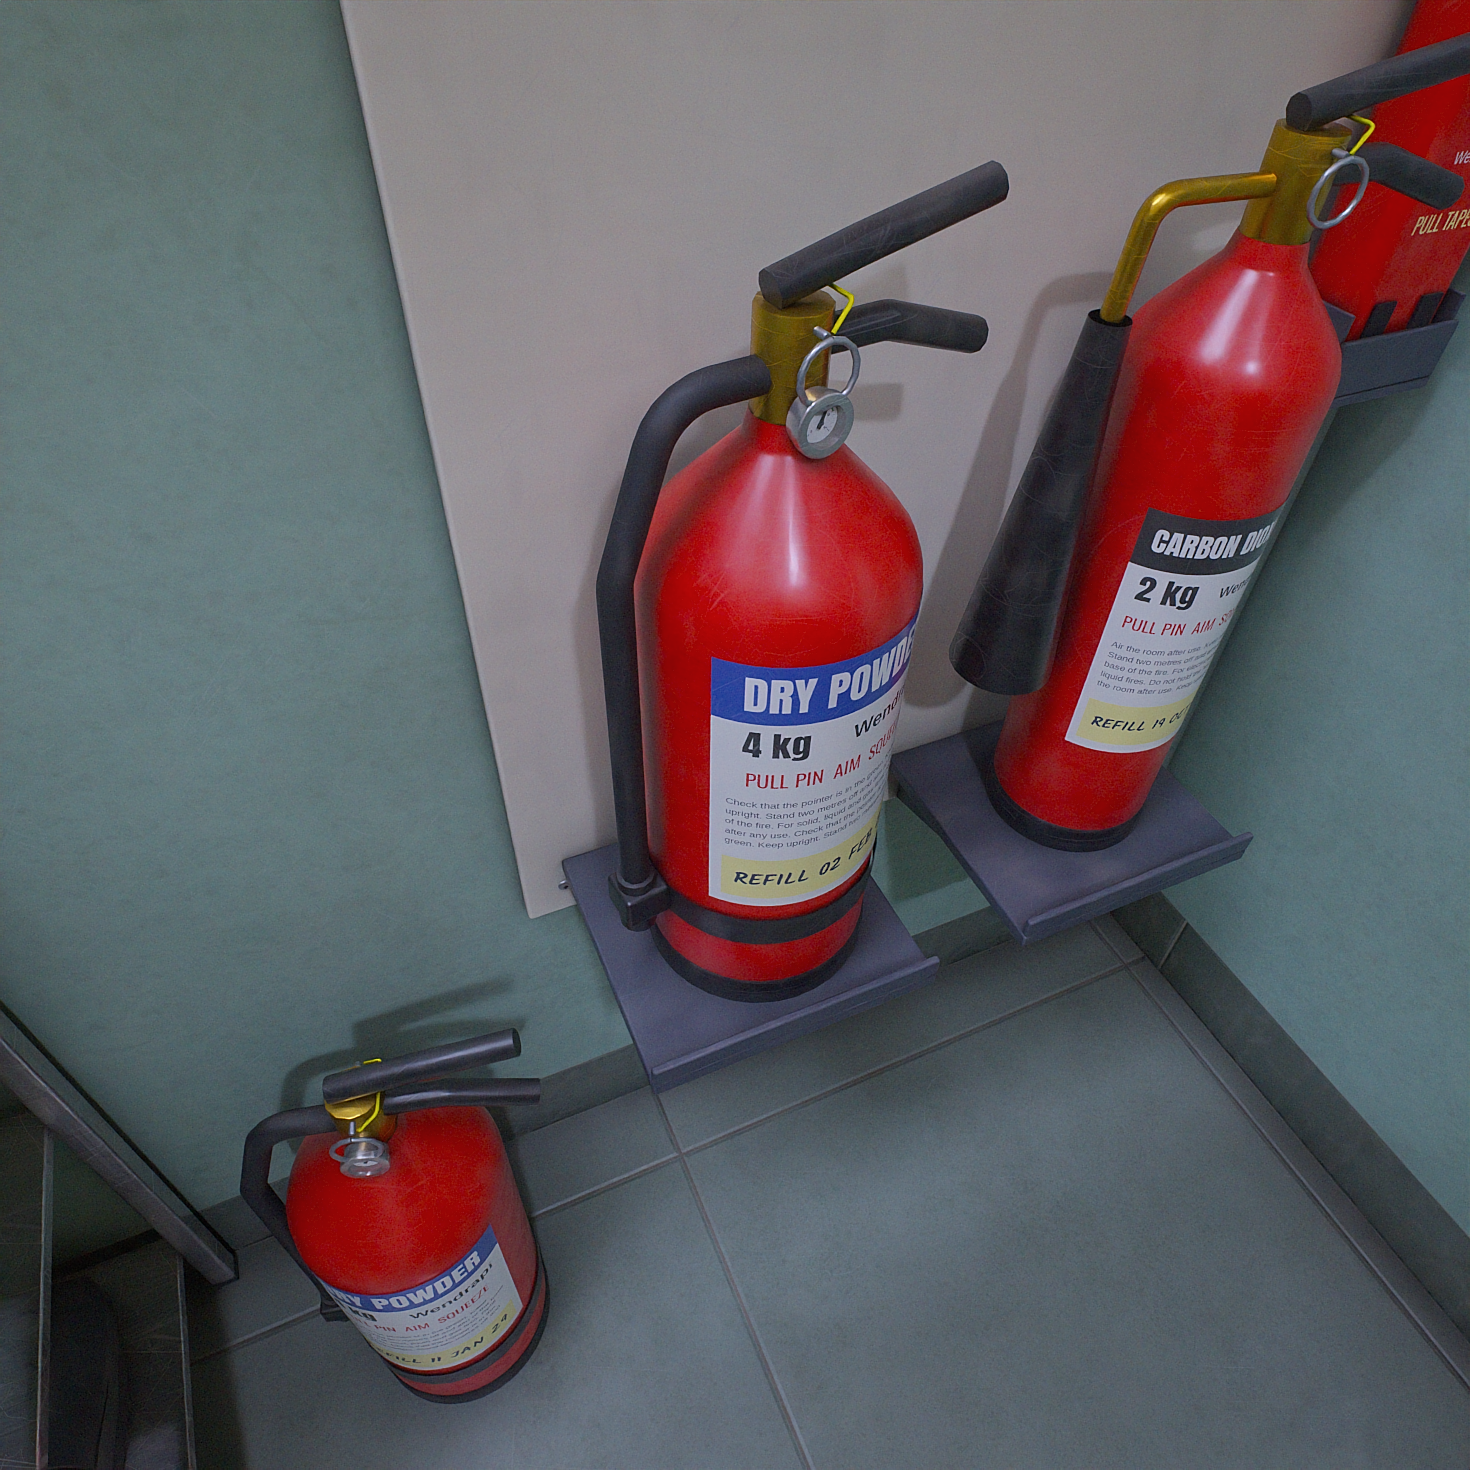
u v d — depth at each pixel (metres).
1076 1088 1.068
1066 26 0.479
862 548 0.449
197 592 0.499
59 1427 0.694
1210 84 0.532
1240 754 0.966
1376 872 0.863
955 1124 1.037
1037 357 0.606
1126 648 0.618
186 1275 0.917
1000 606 0.598
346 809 0.632
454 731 0.627
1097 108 0.514
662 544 0.462
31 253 0.384
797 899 0.582
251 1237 0.927
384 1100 0.616
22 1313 0.599
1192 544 0.561
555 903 0.764
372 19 0.370
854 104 0.462
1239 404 0.505
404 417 0.484
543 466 0.518
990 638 0.612
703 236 0.474
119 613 0.490
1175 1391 0.876
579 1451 0.833
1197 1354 0.897
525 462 0.513
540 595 0.571
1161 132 0.538
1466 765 0.764
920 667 0.758
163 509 0.466
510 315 0.461
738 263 0.489
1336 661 0.842
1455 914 0.806
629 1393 0.863
